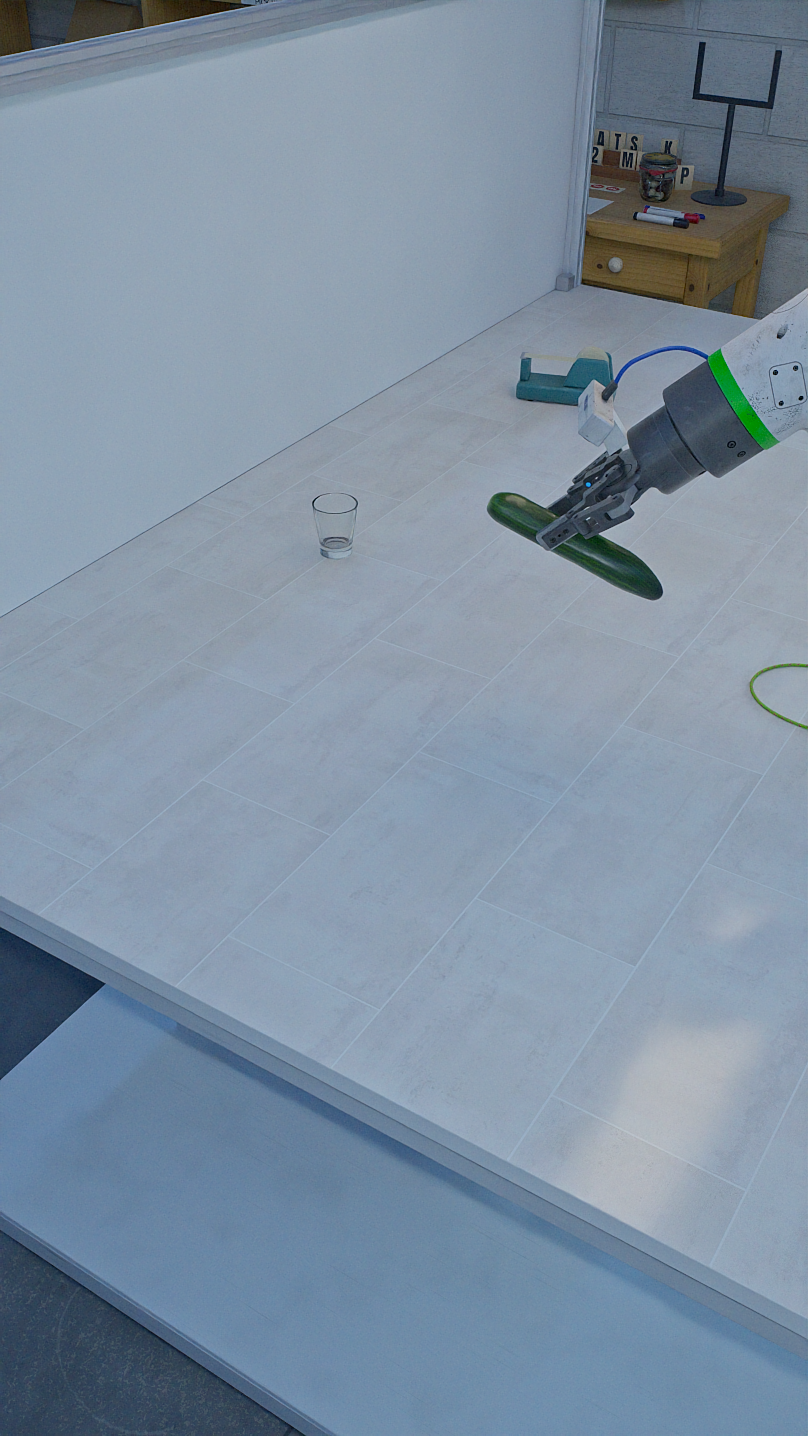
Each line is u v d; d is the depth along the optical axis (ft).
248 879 4.123
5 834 4.282
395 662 5.119
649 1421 4.848
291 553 5.808
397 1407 4.879
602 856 4.228
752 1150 3.340
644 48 10.314
